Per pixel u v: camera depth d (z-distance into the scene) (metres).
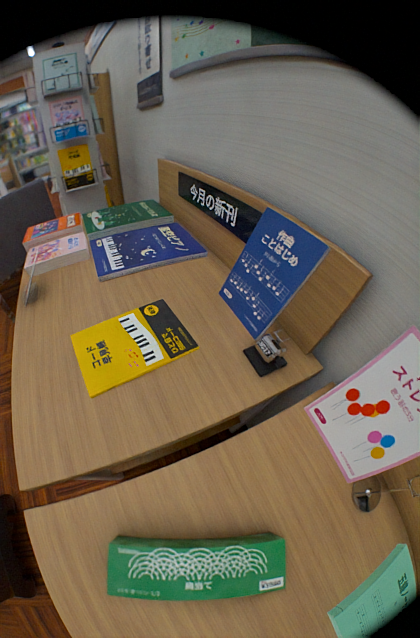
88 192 0.916
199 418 0.320
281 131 0.235
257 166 0.327
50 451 0.288
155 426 0.313
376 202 0.174
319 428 0.296
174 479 0.271
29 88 0.370
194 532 0.232
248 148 0.319
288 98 0.177
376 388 0.217
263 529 0.229
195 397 0.339
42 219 1.106
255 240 0.356
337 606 0.135
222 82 0.247
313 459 0.277
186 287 0.485
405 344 0.180
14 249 1.020
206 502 0.253
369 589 0.127
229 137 0.342
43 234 0.597
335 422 0.272
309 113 0.171
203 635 0.144
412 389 0.174
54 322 0.431
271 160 0.291
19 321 0.437
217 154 0.406
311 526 0.223
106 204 1.009
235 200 0.388
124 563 0.178
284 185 0.298
